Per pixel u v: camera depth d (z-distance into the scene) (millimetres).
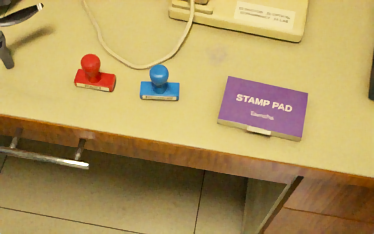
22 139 1431
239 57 663
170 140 598
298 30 656
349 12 705
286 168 595
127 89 634
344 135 605
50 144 1424
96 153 1412
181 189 1360
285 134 590
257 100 612
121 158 1405
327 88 640
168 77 589
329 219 786
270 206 860
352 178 585
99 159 1403
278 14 664
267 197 917
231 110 604
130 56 661
